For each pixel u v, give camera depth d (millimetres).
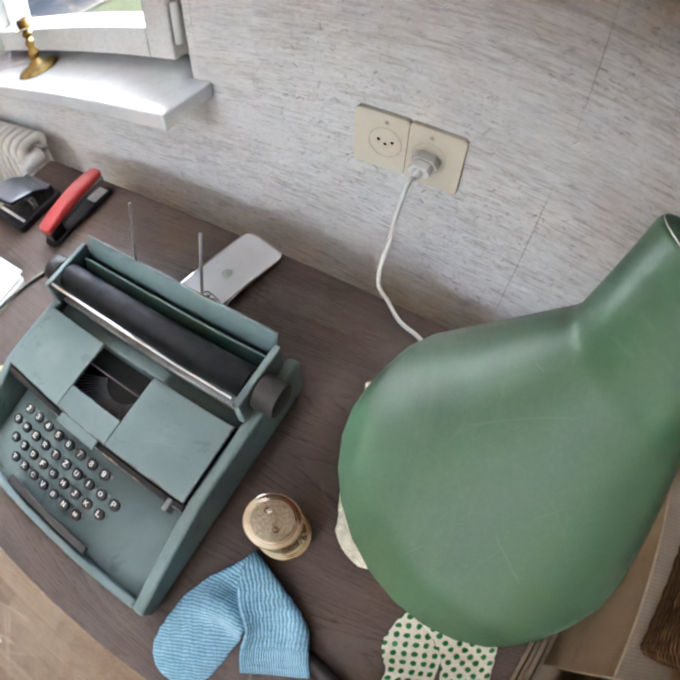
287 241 872
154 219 703
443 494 125
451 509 122
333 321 608
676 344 88
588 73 365
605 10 300
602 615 600
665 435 98
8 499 464
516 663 387
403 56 464
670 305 88
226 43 557
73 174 775
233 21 519
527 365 124
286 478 503
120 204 724
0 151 952
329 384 563
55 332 497
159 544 437
